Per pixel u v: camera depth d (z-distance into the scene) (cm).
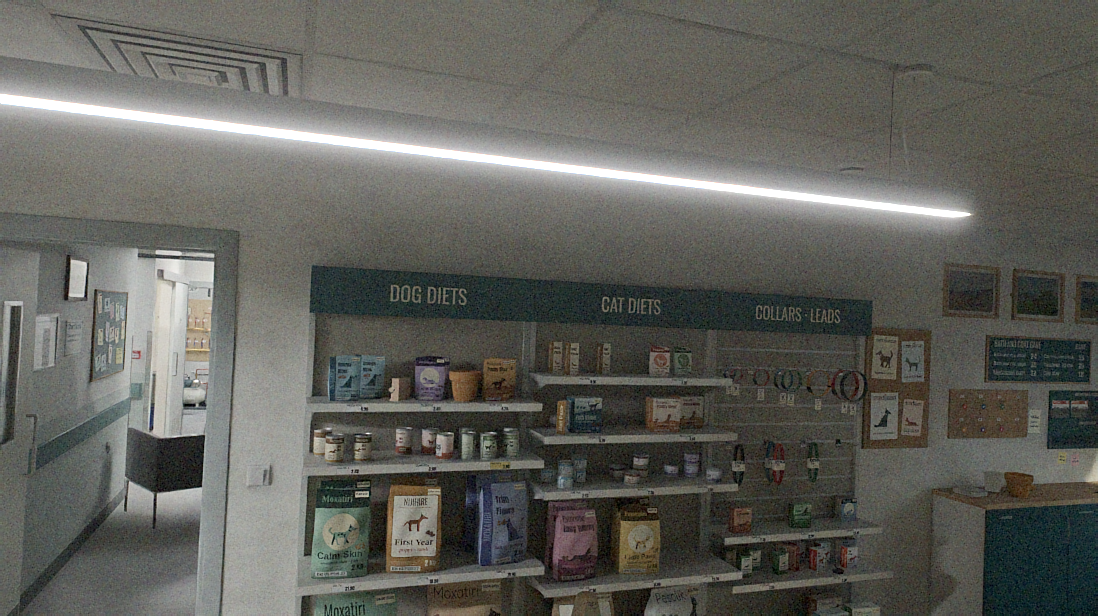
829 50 172.6
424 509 290.6
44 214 275.1
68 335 468.2
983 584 394.4
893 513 417.3
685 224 370.3
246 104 126.5
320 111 130.7
